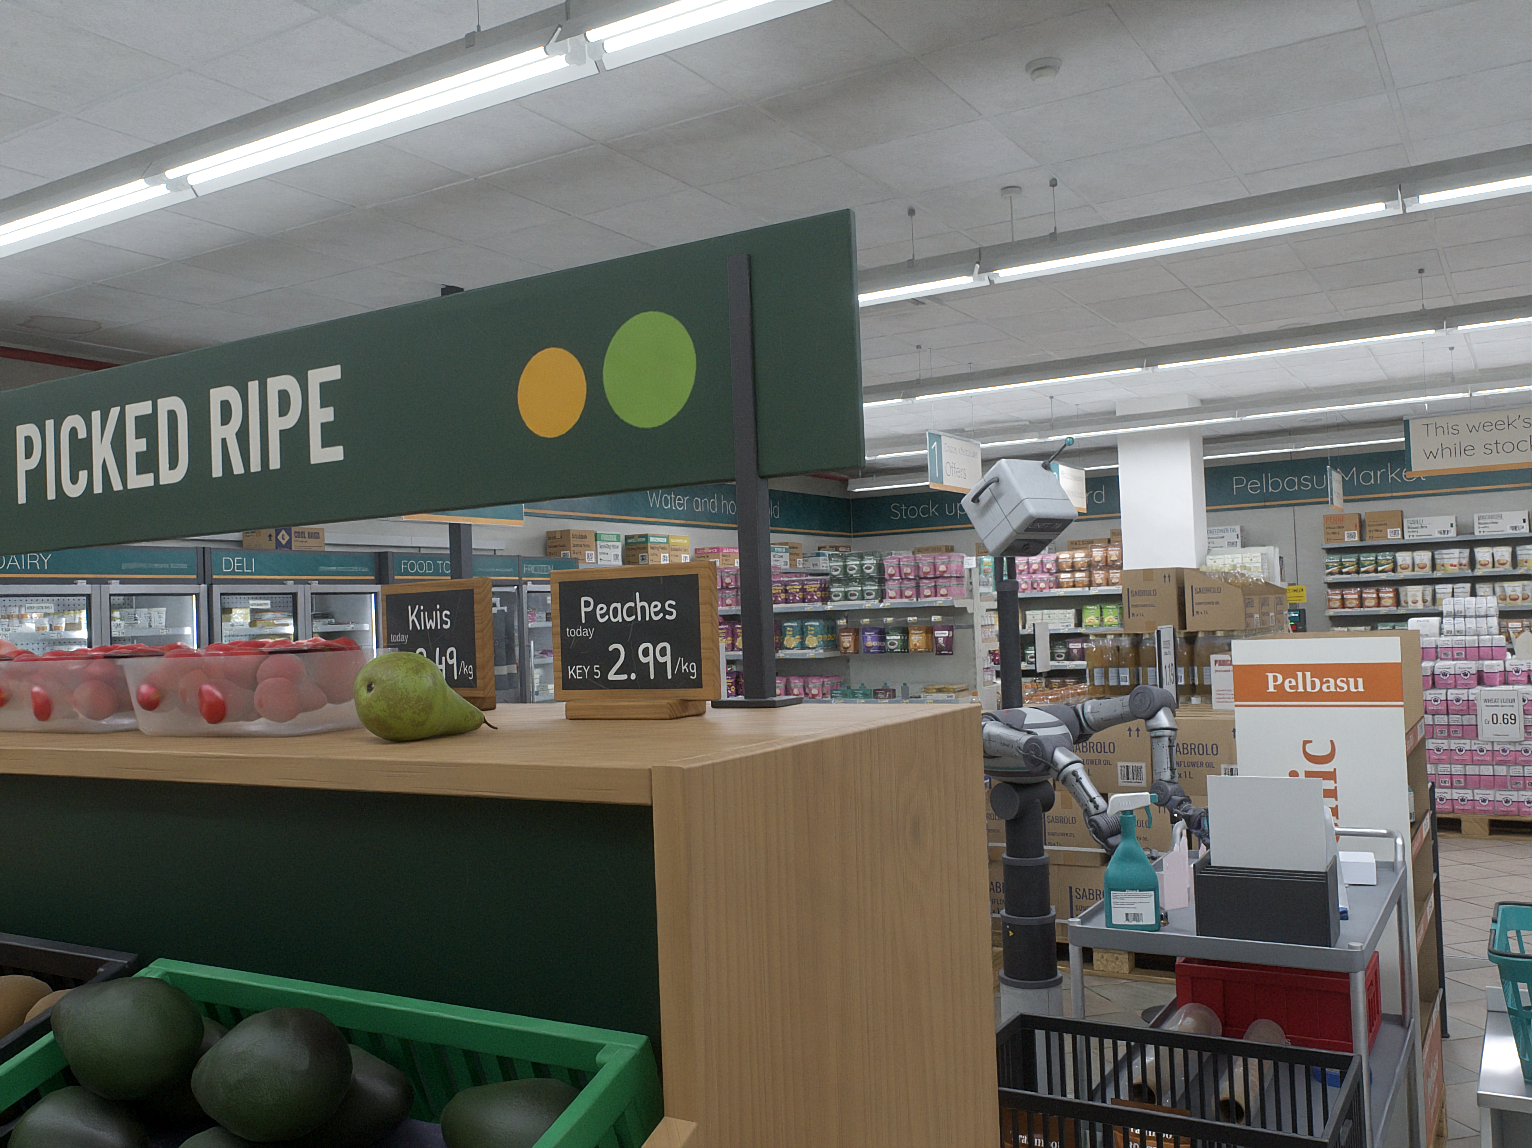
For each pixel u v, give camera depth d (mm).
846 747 778
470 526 6448
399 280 6288
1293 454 13463
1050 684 11364
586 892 772
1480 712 7858
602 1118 628
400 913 850
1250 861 2530
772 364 1031
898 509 15723
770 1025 688
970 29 3801
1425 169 4468
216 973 827
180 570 7307
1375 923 2481
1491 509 12550
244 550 7675
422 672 822
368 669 823
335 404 1285
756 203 5328
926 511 15537
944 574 9276
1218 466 13829
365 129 3497
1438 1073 3524
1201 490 10960
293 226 5407
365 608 8568
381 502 1252
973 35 3842
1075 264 5206
